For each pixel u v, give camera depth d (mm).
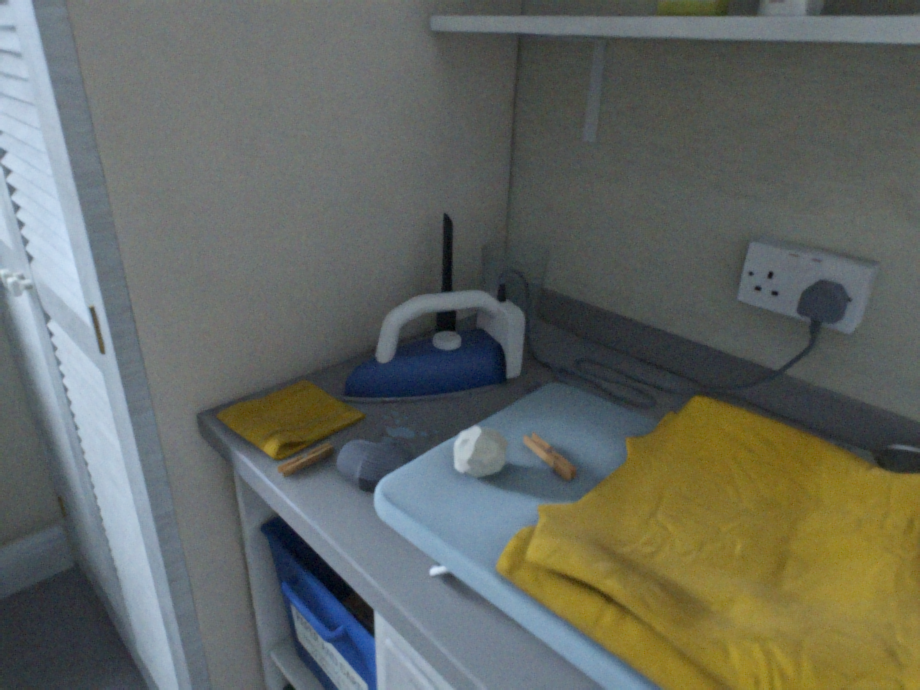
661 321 1016
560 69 1019
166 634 1071
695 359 975
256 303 875
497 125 1084
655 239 982
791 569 487
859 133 751
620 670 427
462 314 1187
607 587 425
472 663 533
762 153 835
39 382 1362
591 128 1001
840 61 745
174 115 721
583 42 976
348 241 948
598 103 982
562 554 461
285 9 768
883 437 813
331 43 823
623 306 1060
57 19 619
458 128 1024
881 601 425
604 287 1077
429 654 564
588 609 444
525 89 1080
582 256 1092
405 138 957
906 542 467
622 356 1061
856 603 432
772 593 457
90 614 1636
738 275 904
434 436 832
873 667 357
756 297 854
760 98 818
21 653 1531
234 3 725
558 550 467
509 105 1088
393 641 631
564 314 1140
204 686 1050
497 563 487
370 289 1010
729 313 930
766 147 829
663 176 944
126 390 790
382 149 935
